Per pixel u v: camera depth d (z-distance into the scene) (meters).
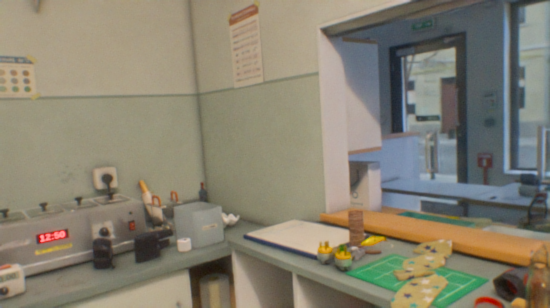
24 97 1.547
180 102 1.940
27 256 1.231
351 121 1.496
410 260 0.963
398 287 0.835
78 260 1.321
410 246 1.086
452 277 0.865
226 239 1.510
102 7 1.704
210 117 1.922
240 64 1.672
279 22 1.452
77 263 1.323
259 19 1.539
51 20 1.591
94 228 1.346
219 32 1.769
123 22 1.760
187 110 1.964
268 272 1.341
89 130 1.696
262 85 1.575
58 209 1.374
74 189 1.671
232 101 1.756
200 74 1.946
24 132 1.553
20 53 1.533
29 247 1.234
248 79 1.641
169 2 1.882
